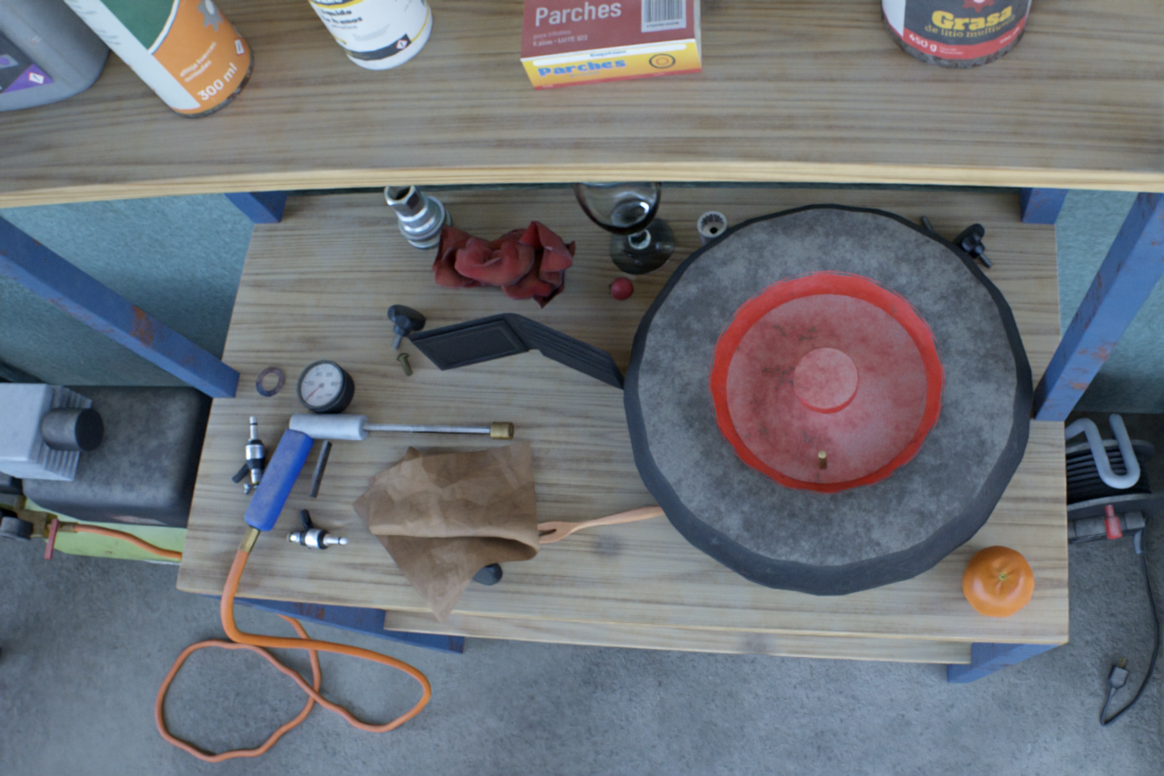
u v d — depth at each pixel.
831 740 1.599
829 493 0.867
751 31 0.570
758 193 1.041
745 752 1.605
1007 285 0.988
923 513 0.847
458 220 1.063
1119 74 0.542
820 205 0.960
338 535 0.972
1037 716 1.582
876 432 0.908
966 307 0.896
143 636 1.745
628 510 0.945
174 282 1.383
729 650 1.338
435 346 0.956
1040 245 0.998
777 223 0.939
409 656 1.695
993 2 0.500
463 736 1.648
